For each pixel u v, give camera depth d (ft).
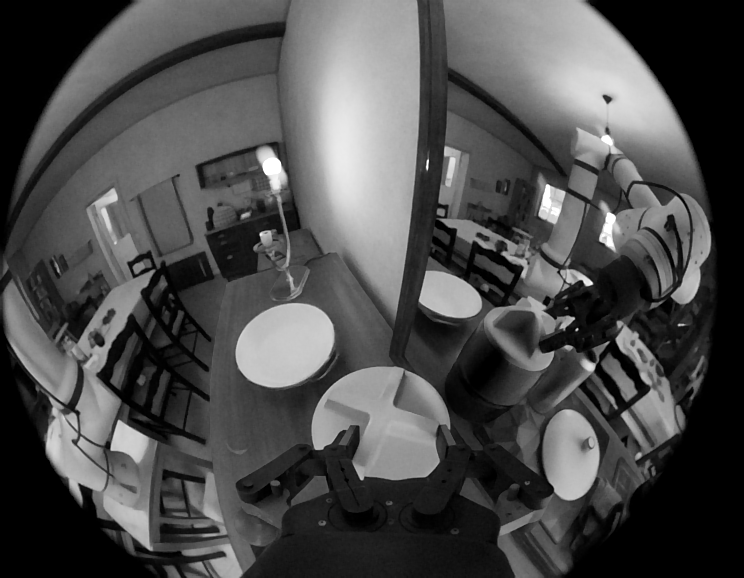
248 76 4.653
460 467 0.196
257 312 1.716
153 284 3.102
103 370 1.109
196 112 4.595
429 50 0.360
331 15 0.732
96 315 2.693
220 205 6.909
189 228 7.136
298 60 2.023
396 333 1.121
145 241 6.146
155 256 6.768
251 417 0.943
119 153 3.330
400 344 1.129
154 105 3.030
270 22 1.844
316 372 1.007
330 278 2.084
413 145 0.805
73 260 3.235
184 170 5.734
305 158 3.424
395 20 0.416
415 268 0.842
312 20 1.024
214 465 0.636
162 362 2.705
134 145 3.678
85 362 1.336
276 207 7.387
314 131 2.311
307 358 1.280
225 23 1.239
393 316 1.647
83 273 4.097
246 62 3.533
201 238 7.661
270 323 1.434
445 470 0.198
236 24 1.450
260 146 6.366
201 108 4.604
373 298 2.000
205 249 8.012
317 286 1.986
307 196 4.342
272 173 1.493
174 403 3.441
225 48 2.265
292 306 1.488
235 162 6.647
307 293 1.906
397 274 1.379
